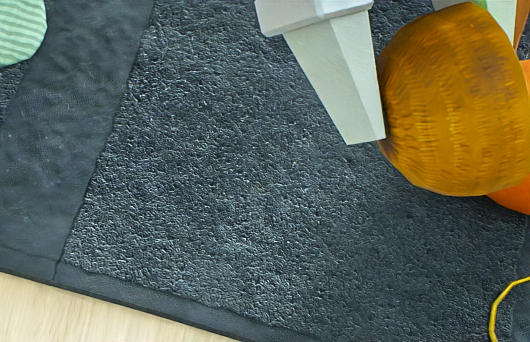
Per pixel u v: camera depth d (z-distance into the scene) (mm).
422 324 606
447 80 419
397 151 437
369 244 625
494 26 423
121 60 661
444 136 423
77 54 660
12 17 660
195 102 654
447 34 424
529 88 613
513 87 418
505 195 621
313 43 433
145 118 645
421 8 703
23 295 593
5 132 631
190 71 663
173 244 611
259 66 670
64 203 615
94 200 618
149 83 656
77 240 606
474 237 634
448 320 609
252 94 661
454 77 418
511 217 643
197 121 648
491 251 631
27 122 636
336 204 634
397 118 430
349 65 425
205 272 606
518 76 418
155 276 602
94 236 608
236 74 666
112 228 612
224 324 594
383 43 688
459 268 624
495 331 609
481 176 429
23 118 636
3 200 612
